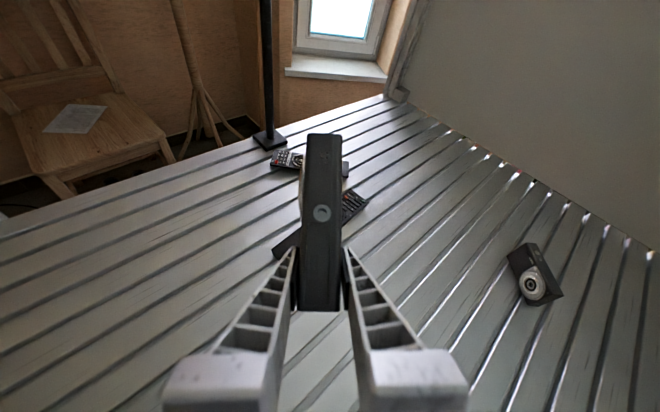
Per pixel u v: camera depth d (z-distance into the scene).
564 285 0.462
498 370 0.351
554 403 0.336
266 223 0.447
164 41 1.284
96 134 1.004
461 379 0.061
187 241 0.401
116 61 1.209
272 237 0.444
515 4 0.551
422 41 0.727
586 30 0.494
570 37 0.513
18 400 0.260
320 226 0.125
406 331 0.082
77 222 0.393
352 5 1.357
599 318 0.429
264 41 0.427
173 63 1.372
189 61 1.137
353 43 1.485
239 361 0.064
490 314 0.403
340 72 1.408
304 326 0.348
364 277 0.110
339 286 0.119
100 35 1.117
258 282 0.377
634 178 0.534
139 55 1.252
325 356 0.329
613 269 0.506
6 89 0.959
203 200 0.458
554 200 0.622
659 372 0.385
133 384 0.282
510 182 0.662
